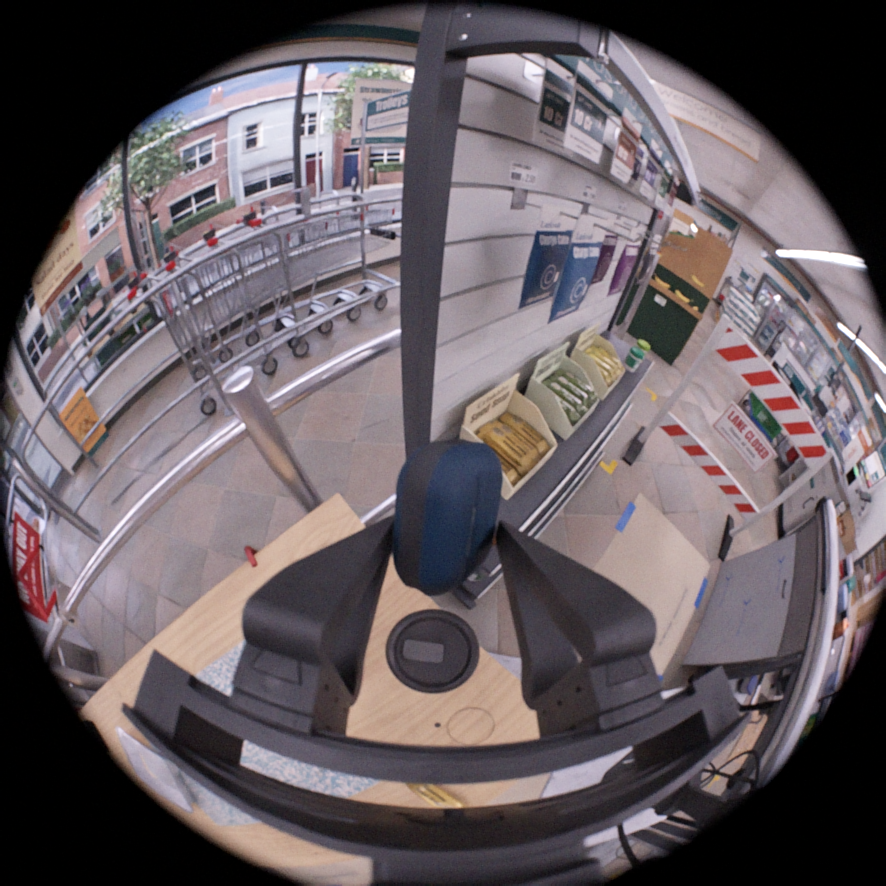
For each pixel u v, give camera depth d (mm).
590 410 686
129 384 1331
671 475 1518
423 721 291
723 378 2425
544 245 281
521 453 556
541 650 81
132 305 588
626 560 1207
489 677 337
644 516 1345
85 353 439
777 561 716
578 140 146
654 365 2186
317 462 1364
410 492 94
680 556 1220
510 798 552
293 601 53
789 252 1487
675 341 2072
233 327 1973
